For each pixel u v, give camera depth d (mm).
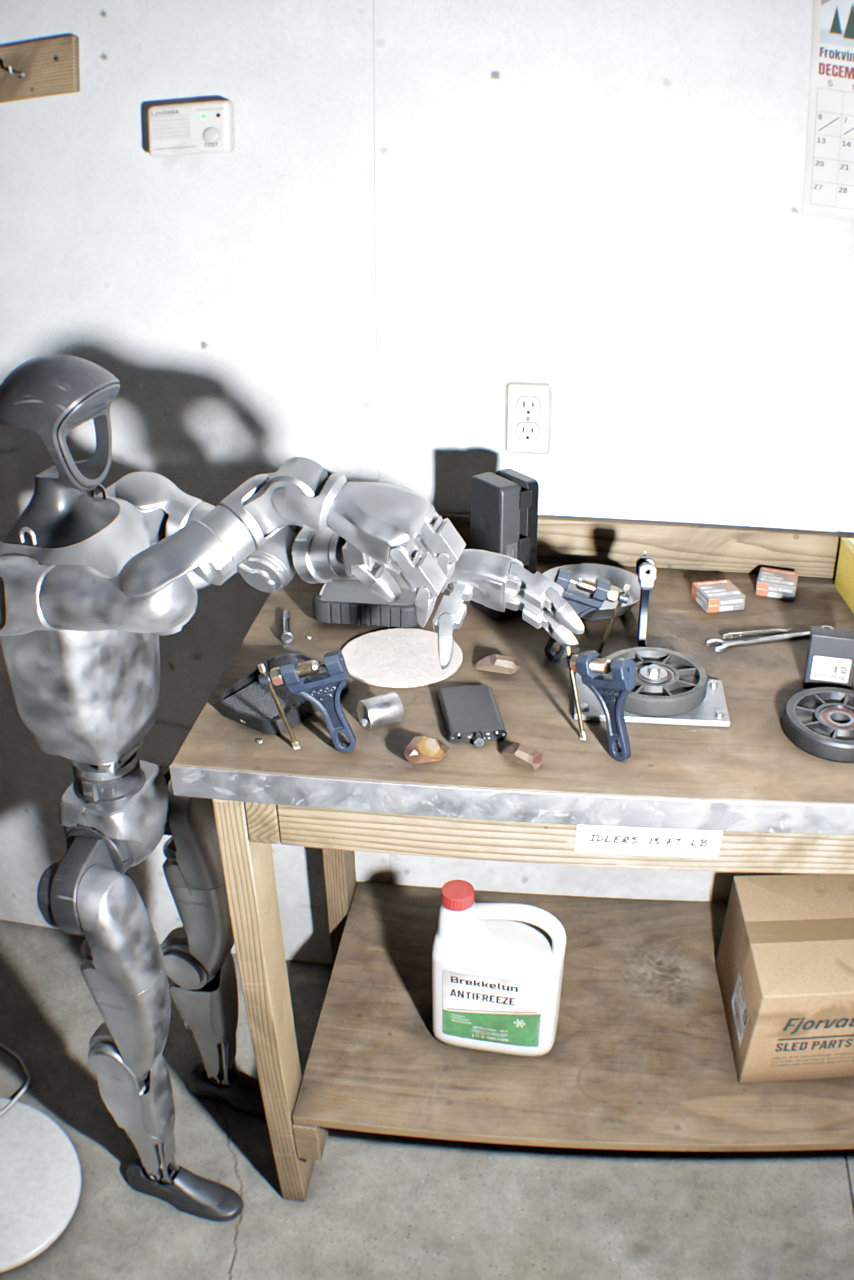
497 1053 1631
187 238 1519
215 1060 1756
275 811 1237
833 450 1560
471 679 1352
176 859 1505
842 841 1174
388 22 1347
